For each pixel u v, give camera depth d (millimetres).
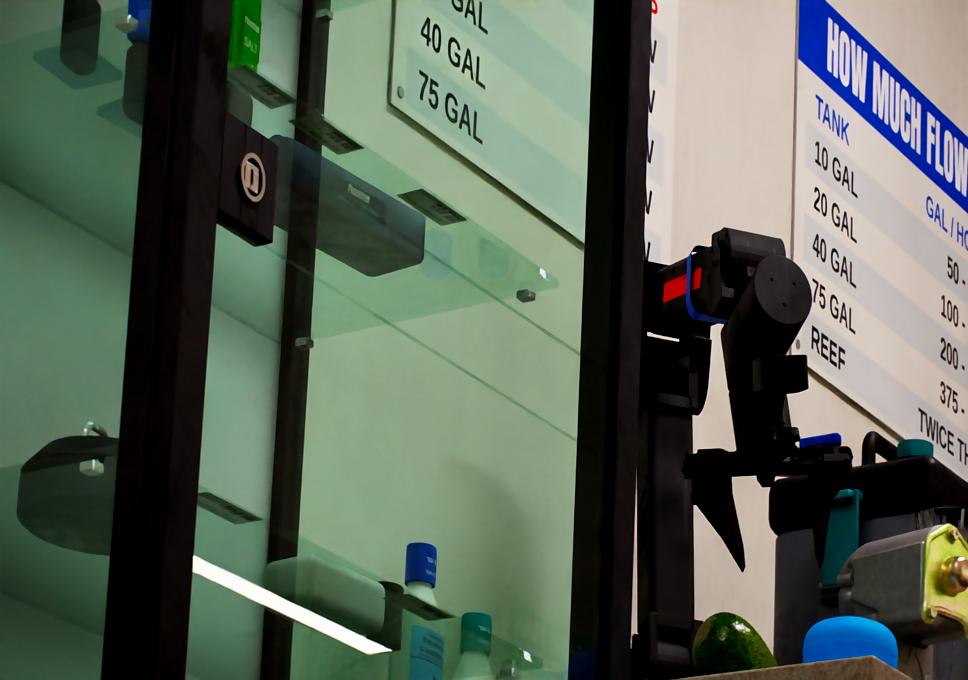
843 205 3881
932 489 3119
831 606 3156
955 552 2725
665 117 3511
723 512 2807
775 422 2834
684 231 3533
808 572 3181
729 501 2809
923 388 4030
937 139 4146
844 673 2490
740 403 2853
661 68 3514
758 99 3723
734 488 3574
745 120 3689
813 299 3784
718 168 3618
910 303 4022
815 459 2854
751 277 2836
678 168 3536
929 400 4042
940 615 2705
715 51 3641
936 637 2748
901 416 3965
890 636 2596
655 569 3057
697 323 3083
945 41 4213
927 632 2752
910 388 3996
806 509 3198
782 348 2843
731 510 2807
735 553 2811
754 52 3726
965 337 4160
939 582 2704
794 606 3182
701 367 3145
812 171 3816
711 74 3627
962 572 2699
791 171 3779
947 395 4092
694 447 3503
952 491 3153
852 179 3911
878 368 3921
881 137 3996
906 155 4056
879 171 3981
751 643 2711
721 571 3528
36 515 2295
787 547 3204
